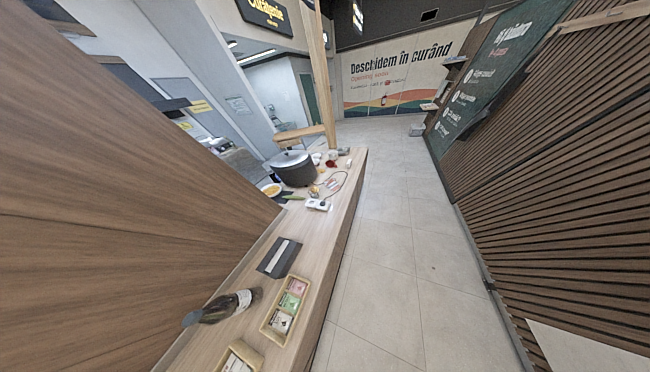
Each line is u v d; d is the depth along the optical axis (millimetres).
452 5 2752
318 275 521
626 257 500
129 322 301
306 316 432
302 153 860
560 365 578
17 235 184
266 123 2287
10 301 189
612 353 477
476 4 2669
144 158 272
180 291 381
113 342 285
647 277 452
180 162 323
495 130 1193
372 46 3583
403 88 4179
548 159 780
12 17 159
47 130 188
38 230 196
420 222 1452
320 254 584
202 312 313
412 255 1207
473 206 1240
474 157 1362
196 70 1800
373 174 2283
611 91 610
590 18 724
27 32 167
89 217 230
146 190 283
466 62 1944
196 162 352
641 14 569
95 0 1178
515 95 1071
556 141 767
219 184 418
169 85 1660
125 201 261
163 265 334
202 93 1974
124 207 262
